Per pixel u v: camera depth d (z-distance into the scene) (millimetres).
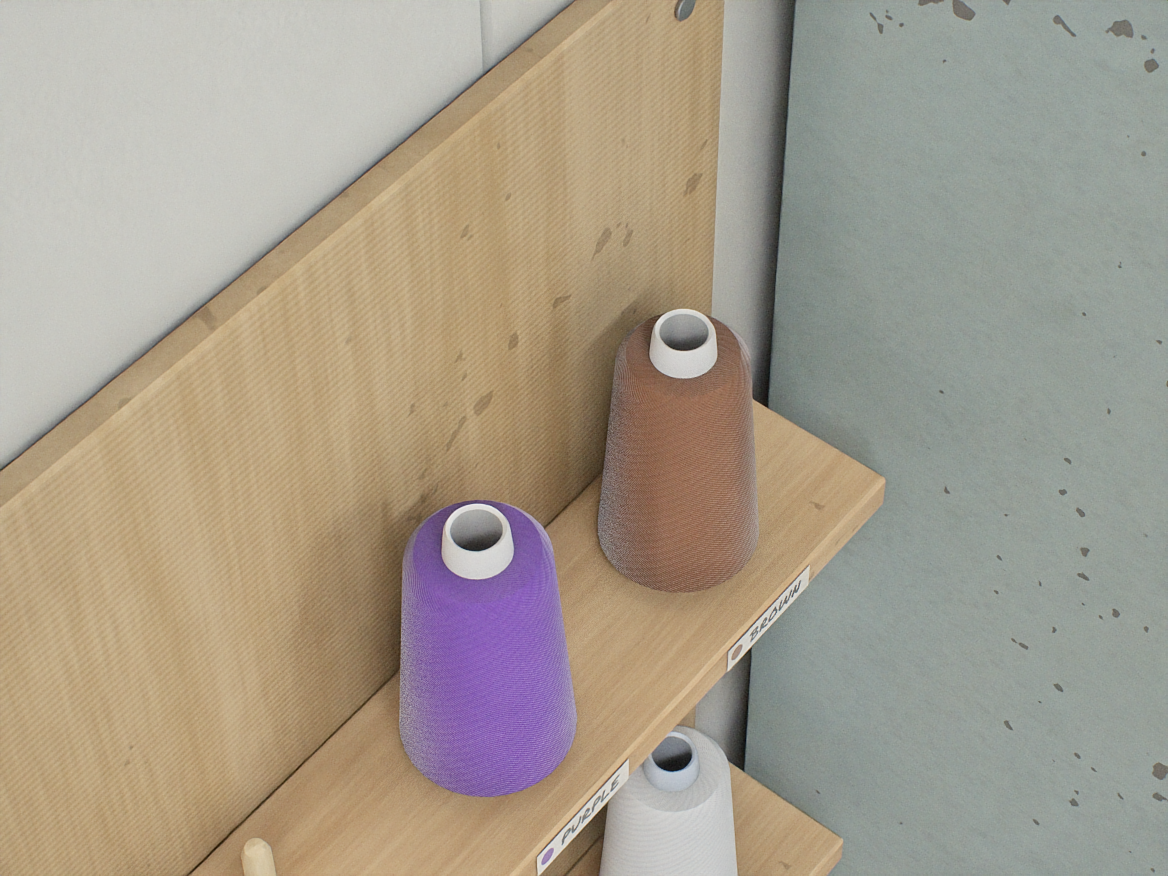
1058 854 1158
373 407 840
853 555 1120
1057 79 873
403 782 914
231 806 894
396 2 767
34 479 716
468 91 814
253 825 903
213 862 894
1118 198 888
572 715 904
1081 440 976
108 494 744
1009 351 972
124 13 672
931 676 1138
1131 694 1052
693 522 926
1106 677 1056
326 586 873
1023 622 1070
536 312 899
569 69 837
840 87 945
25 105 659
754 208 1035
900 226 970
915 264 977
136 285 731
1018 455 1006
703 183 955
